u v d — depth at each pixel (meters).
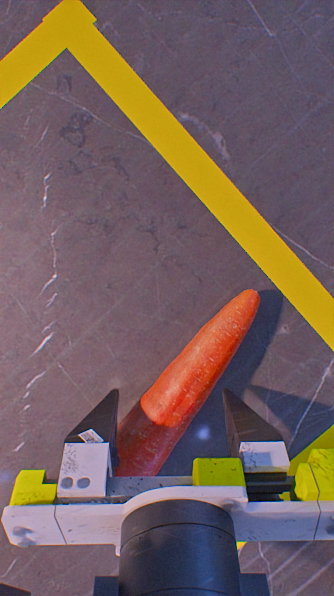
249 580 0.189
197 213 0.318
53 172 0.318
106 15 0.315
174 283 0.320
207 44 0.315
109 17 0.315
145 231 0.319
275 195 0.318
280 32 0.315
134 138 0.317
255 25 0.315
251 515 0.212
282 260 0.318
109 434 0.254
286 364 0.321
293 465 0.322
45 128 0.318
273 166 0.317
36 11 0.315
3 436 0.324
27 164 0.318
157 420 0.283
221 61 0.315
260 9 0.314
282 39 0.315
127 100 0.316
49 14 0.315
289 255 0.318
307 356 0.320
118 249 0.319
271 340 0.320
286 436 0.322
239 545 0.324
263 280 0.319
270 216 0.318
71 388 0.322
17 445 0.324
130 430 0.286
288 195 0.318
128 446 0.283
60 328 0.321
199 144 0.317
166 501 0.201
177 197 0.318
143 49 0.316
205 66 0.316
